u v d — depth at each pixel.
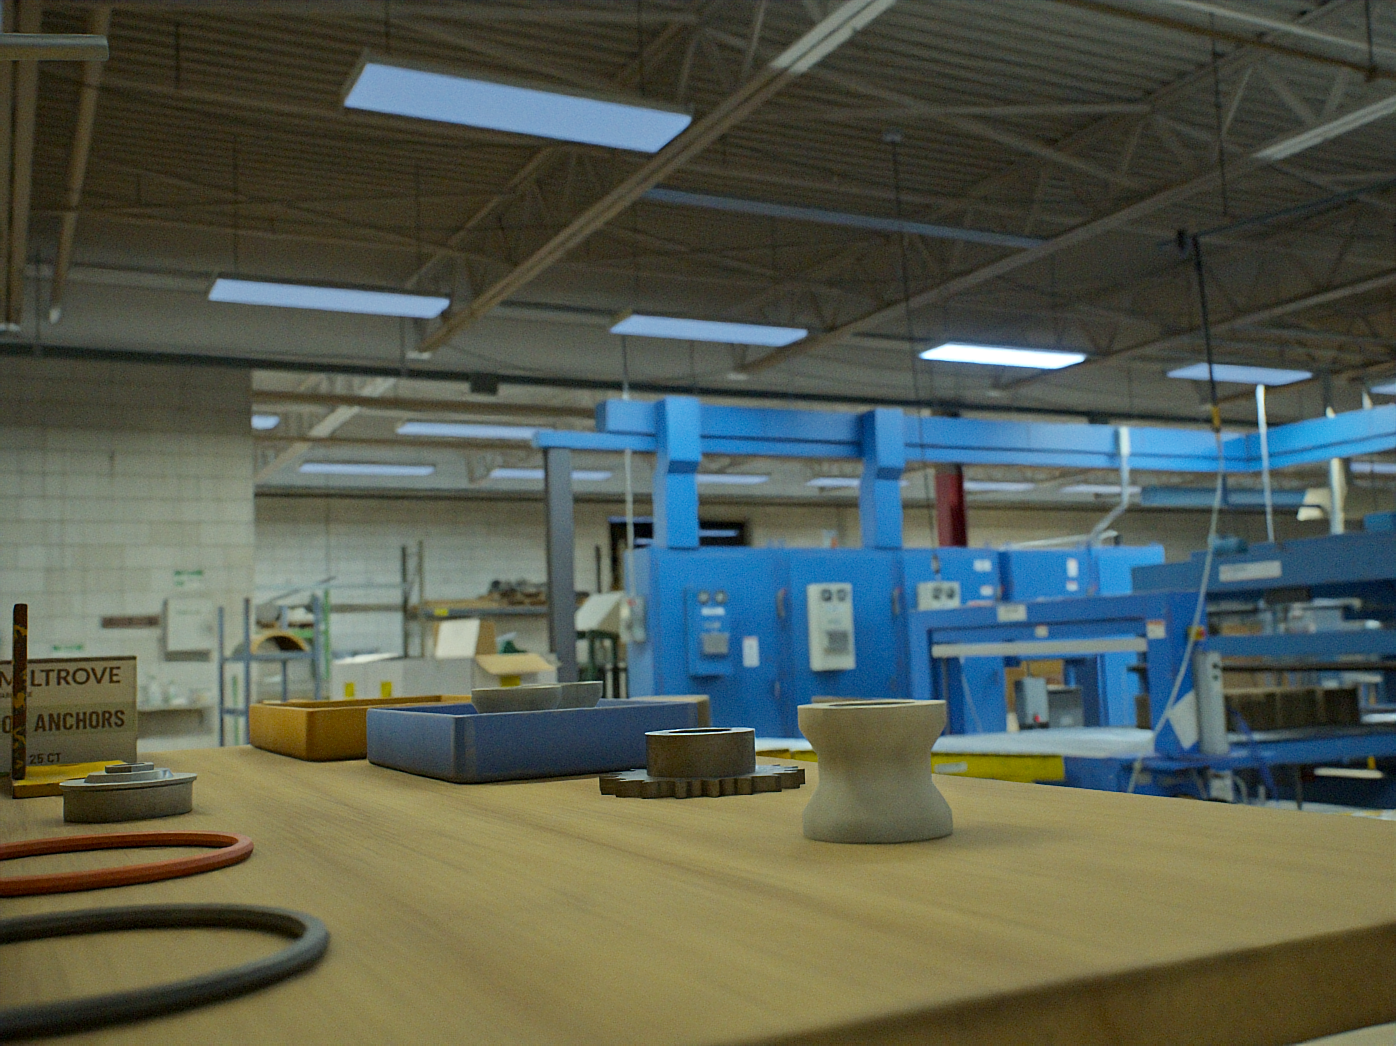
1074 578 13.559
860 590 12.385
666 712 0.639
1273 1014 0.231
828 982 0.216
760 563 11.935
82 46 0.438
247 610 9.286
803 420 12.460
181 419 12.192
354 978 0.233
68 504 11.705
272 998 0.221
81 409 11.828
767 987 0.214
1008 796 0.466
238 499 12.344
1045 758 7.110
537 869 0.345
